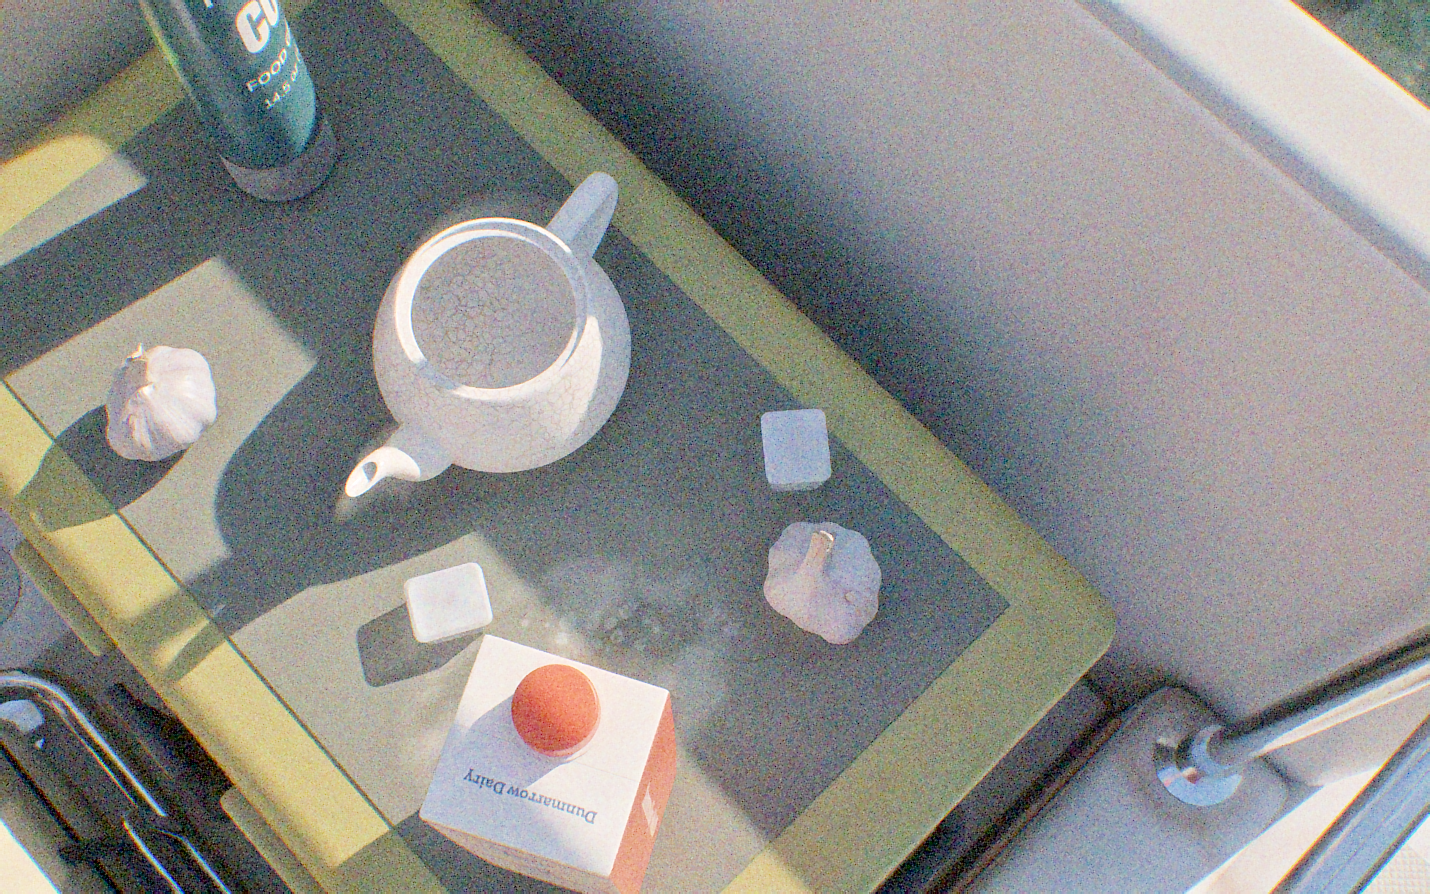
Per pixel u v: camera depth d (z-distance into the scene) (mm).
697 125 1021
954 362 968
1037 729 1168
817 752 739
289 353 804
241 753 740
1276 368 700
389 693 747
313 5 874
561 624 758
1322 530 767
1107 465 902
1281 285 654
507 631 757
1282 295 658
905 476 786
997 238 815
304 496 779
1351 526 744
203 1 662
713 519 776
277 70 732
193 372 759
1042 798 1018
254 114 746
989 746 745
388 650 753
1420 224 590
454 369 794
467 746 533
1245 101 609
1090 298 784
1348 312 632
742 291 819
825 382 803
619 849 524
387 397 749
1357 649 824
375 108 853
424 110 852
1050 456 955
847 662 753
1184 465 830
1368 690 731
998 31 684
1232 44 616
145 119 851
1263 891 984
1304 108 606
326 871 725
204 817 1142
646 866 713
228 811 762
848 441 792
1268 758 1022
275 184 808
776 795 732
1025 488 1021
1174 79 619
